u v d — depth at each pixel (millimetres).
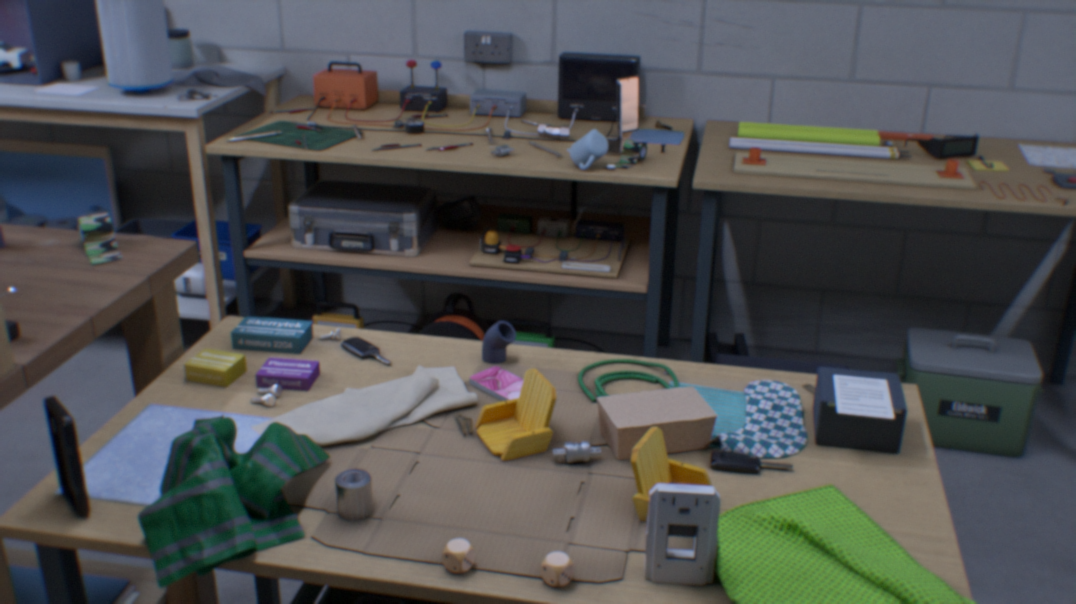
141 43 2992
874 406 1503
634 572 1278
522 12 3278
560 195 3492
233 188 3013
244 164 3667
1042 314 3342
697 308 2888
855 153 2929
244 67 3464
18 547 2522
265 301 3846
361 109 3323
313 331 1873
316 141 2987
